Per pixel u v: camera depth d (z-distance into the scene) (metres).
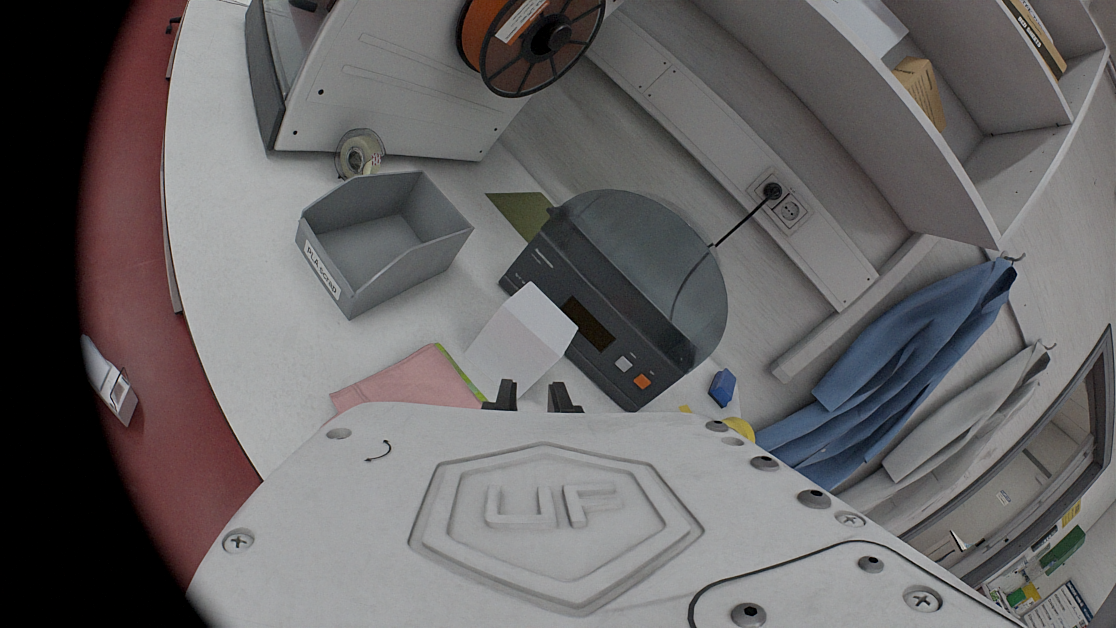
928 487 0.769
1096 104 0.549
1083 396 1.513
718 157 0.702
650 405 0.501
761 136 0.754
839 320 0.765
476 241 0.460
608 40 0.680
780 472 0.056
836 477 0.785
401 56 0.282
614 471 0.052
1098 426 0.784
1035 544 0.879
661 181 0.798
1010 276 0.664
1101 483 0.768
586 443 0.060
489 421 0.062
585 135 0.798
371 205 0.287
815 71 0.555
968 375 0.787
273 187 0.195
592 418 0.075
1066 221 0.658
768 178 0.686
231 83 0.156
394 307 0.270
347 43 0.206
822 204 0.764
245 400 0.094
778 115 0.740
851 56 0.426
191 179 0.096
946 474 0.745
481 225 0.499
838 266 0.712
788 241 0.715
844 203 0.757
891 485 0.750
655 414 0.083
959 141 0.665
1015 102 0.473
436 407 0.063
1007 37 0.377
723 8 0.615
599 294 0.414
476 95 0.453
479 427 0.058
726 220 0.797
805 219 0.694
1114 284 0.640
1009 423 0.795
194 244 0.092
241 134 0.167
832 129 0.704
